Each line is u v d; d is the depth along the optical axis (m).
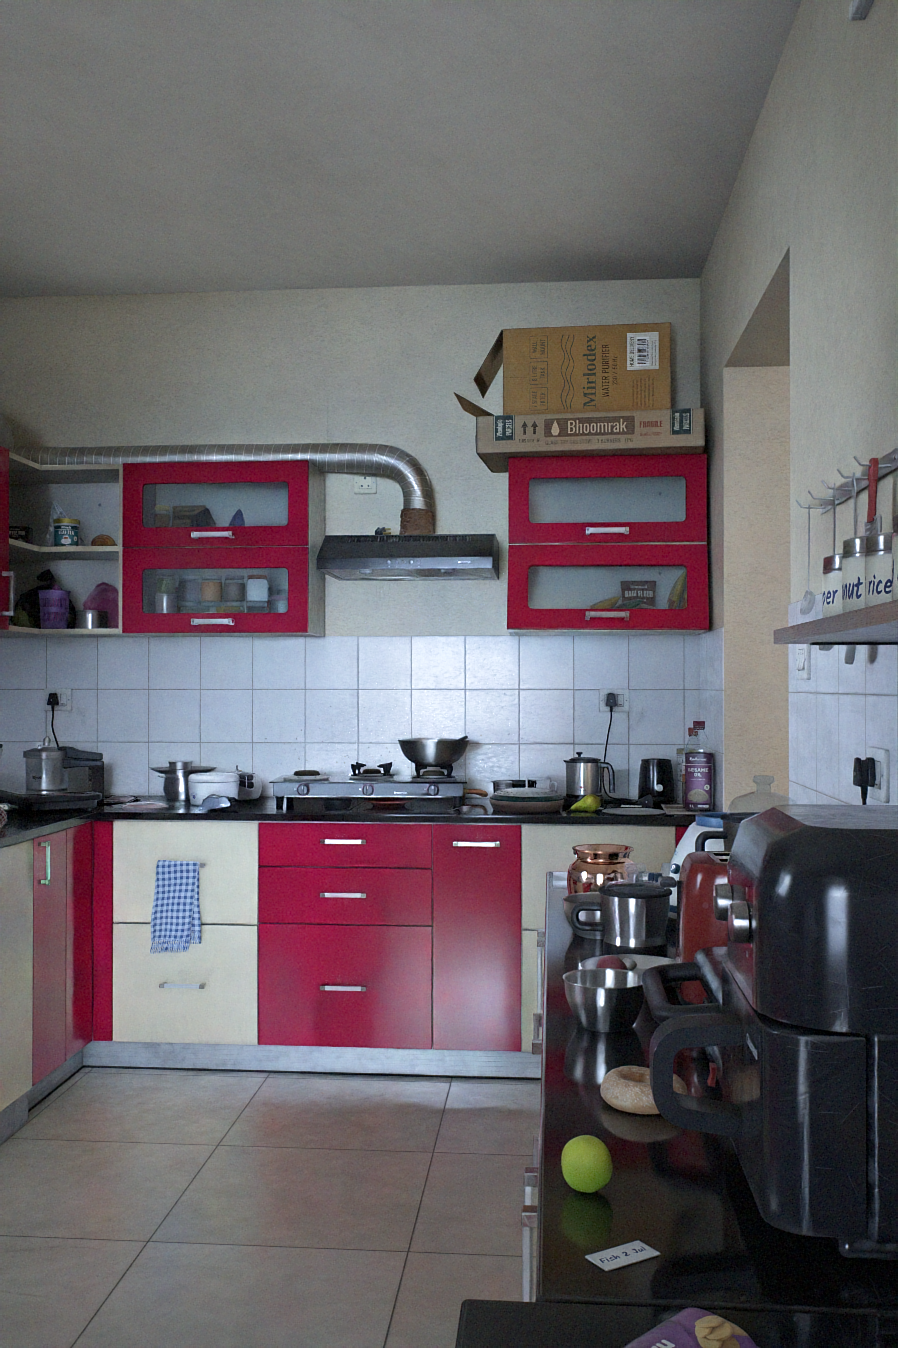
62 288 4.680
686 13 2.764
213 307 4.716
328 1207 3.045
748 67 3.005
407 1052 4.066
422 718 4.626
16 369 4.781
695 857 1.634
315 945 4.046
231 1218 2.983
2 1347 2.402
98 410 4.751
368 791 4.192
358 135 3.377
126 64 2.991
